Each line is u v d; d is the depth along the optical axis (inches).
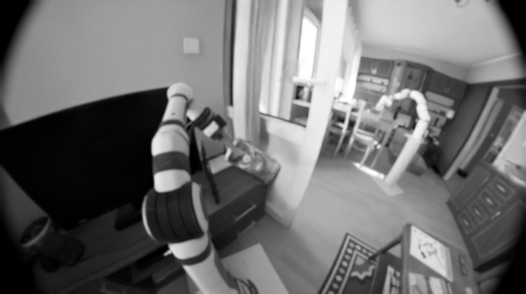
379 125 54.45
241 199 25.09
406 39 56.06
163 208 4.04
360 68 100.06
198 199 5.06
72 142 7.57
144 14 12.48
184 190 4.84
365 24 61.83
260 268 17.85
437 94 62.37
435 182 51.69
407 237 15.40
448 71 49.85
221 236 24.97
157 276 16.67
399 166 45.95
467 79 38.60
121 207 15.72
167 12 14.92
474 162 45.44
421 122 35.73
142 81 17.72
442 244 11.35
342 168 66.84
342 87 125.60
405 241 14.88
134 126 13.66
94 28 8.01
